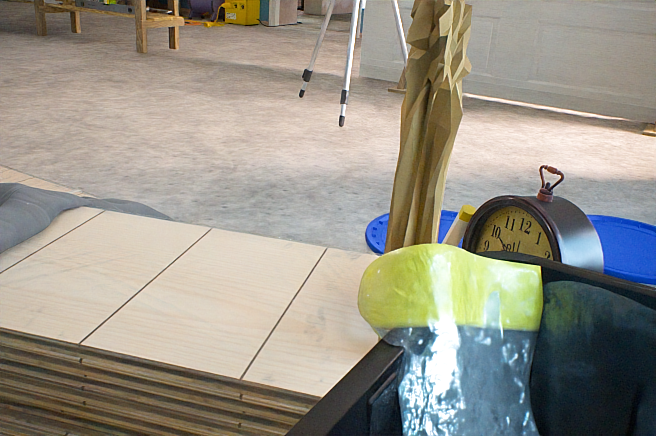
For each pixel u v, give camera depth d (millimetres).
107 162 2168
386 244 542
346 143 2574
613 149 2753
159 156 2265
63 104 2874
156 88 3311
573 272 402
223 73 3821
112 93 3140
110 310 625
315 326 621
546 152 2639
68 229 791
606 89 3248
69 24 5479
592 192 2199
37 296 640
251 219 1791
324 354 579
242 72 3891
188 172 2126
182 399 562
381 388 290
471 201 2040
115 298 646
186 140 2470
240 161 2271
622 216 2000
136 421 586
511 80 3463
